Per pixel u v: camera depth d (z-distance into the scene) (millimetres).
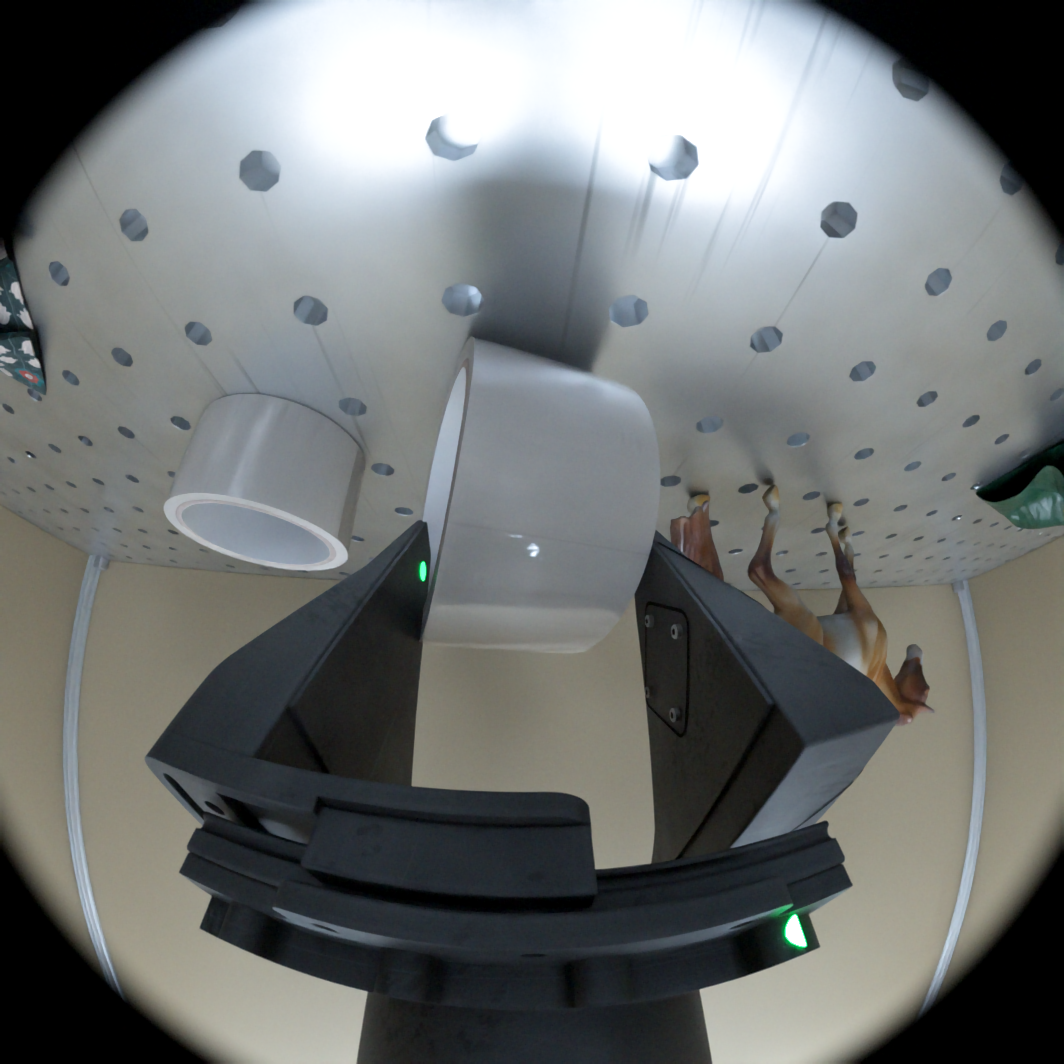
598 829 323
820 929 259
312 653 55
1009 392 91
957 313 72
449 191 71
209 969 188
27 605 230
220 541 170
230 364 116
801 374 121
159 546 311
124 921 177
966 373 94
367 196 69
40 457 137
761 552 184
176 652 346
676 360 124
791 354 113
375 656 73
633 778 344
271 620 374
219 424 125
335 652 57
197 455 120
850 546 238
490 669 377
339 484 158
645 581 98
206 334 105
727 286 93
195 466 118
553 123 55
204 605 371
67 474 164
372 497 223
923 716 368
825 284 84
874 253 68
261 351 113
